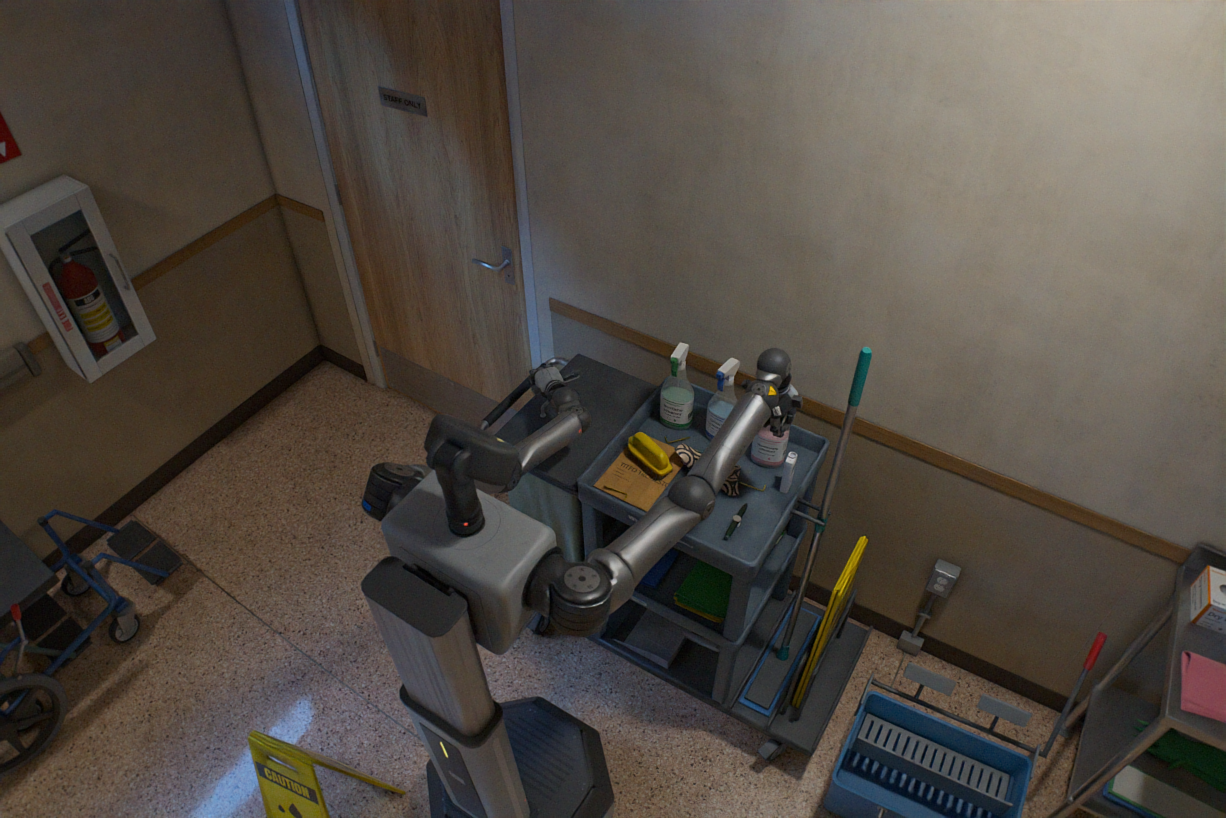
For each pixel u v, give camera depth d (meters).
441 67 2.411
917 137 1.744
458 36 2.301
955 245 1.846
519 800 1.965
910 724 2.329
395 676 2.694
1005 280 1.825
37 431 2.703
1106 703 2.285
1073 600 2.260
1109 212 1.598
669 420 2.314
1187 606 1.868
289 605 2.893
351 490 3.323
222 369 3.400
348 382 3.827
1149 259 1.604
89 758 2.404
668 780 2.437
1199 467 1.802
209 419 3.427
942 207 1.809
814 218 2.017
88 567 2.490
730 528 2.044
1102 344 1.775
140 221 2.802
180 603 2.875
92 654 2.691
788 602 2.676
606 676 2.714
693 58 1.930
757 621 2.655
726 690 2.370
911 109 1.714
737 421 1.711
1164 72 1.387
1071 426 1.944
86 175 2.552
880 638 2.816
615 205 2.349
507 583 1.383
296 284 3.614
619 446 2.255
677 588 2.340
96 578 2.537
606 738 2.544
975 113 1.640
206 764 2.416
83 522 2.790
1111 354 1.775
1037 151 1.612
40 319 2.582
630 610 2.689
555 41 2.114
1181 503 1.883
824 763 2.472
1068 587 2.242
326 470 3.404
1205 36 1.316
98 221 2.482
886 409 2.246
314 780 1.889
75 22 2.330
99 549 3.046
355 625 2.841
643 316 2.557
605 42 2.034
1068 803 2.089
